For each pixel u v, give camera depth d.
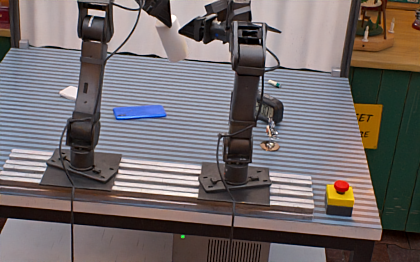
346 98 2.798
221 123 2.572
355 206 2.204
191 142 2.451
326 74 2.965
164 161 2.341
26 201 2.141
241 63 1.948
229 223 2.135
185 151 2.400
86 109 2.115
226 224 2.137
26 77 2.766
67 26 2.966
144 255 2.966
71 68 2.856
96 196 2.135
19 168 2.180
